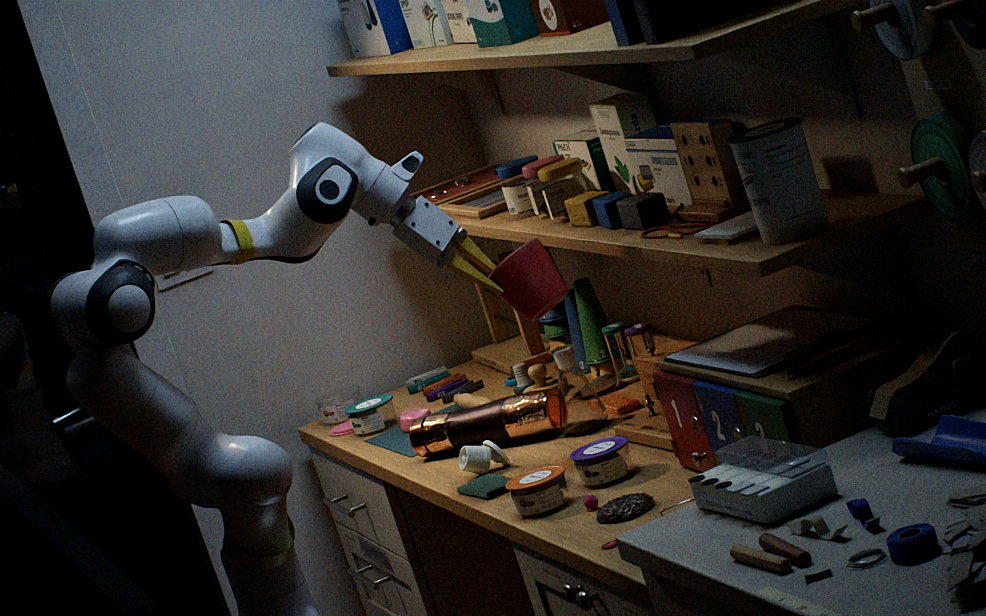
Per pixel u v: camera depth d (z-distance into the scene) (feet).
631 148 13.379
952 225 11.075
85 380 11.974
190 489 12.484
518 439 14.198
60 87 15.901
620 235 12.788
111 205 16.069
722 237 11.679
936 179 10.836
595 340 15.048
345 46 16.551
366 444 15.403
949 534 8.837
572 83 14.936
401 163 12.970
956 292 11.418
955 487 9.882
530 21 13.607
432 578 15.147
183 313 16.326
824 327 12.115
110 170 16.050
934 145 10.743
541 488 12.721
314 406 16.666
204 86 16.258
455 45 14.707
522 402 14.116
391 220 12.943
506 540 15.285
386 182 12.851
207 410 16.427
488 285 13.048
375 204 12.848
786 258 11.119
